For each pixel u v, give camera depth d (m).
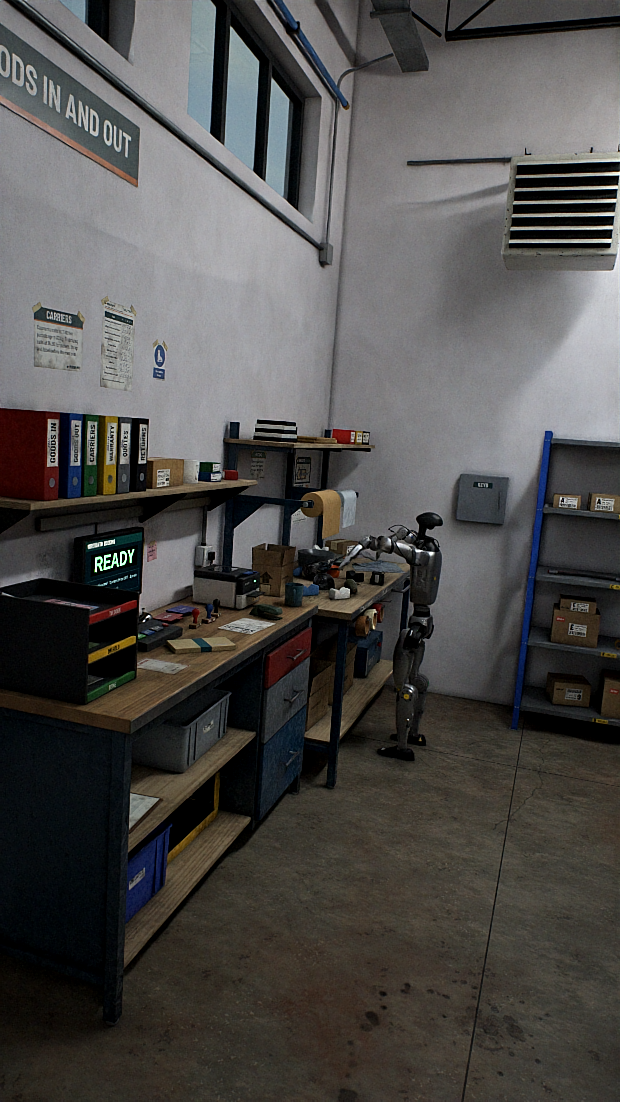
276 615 3.291
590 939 2.739
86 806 2.159
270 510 4.421
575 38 4.546
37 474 2.130
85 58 2.398
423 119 4.865
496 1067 2.147
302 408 4.744
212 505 3.616
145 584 3.159
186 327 3.241
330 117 4.630
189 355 3.294
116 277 2.720
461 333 4.949
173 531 3.336
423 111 4.859
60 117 2.341
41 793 2.203
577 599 4.590
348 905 2.836
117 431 2.442
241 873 2.991
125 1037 2.159
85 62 2.429
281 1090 2.023
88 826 2.165
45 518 2.466
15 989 2.309
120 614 2.237
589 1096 2.073
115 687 2.257
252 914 2.744
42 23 2.201
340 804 3.603
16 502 2.080
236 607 3.331
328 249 4.710
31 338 2.336
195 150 3.145
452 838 3.367
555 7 4.559
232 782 3.120
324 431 5.221
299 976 2.449
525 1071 2.140
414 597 4.100
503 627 5.089
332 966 2.506
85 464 2.300
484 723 4.778
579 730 4.774
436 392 5.042
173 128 2.924
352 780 3.862
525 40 4.630
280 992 2.374
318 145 4.493
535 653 5.045
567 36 4.558
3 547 2.323
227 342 3.633
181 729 2.613
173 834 2.926
